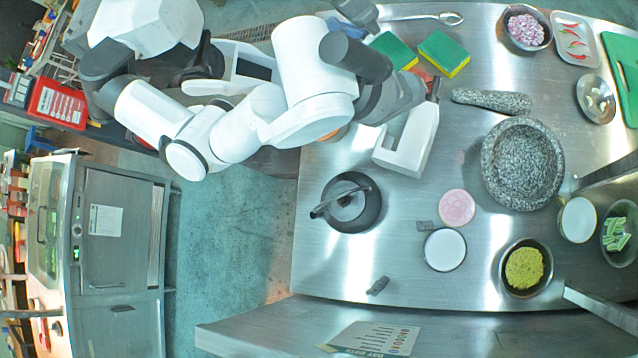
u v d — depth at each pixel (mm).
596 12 1171
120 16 495
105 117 560
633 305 404
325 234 710
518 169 552
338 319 558
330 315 583
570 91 549
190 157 459
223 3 2115
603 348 269
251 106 379
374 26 597
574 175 528
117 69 488
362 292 662
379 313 612
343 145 725
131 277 1492
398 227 657
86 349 1156
